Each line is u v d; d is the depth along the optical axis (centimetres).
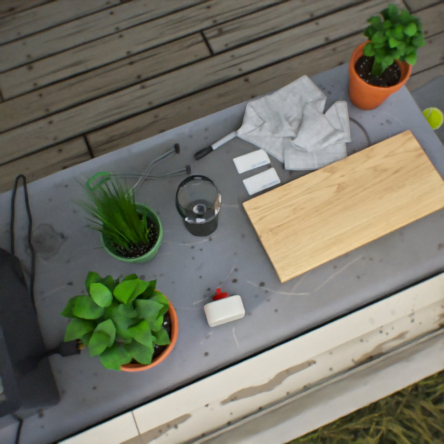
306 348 92.6
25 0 217.4
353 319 94.2
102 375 96.0
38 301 100.8
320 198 104.9
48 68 206.0
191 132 112.5
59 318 99.6
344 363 91.6
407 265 102.0
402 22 91.6
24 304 94.3
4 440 92.6
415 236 103.9
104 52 208.0
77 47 209.1
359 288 100.6
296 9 213.6
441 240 103.6
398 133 111.6
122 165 110.1
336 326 93.8
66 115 198.6
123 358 74.0
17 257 101.3
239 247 103.7
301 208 104.3
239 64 205.1
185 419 89.0
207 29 210.8
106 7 215.5
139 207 96.2
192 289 101.1
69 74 204.9
